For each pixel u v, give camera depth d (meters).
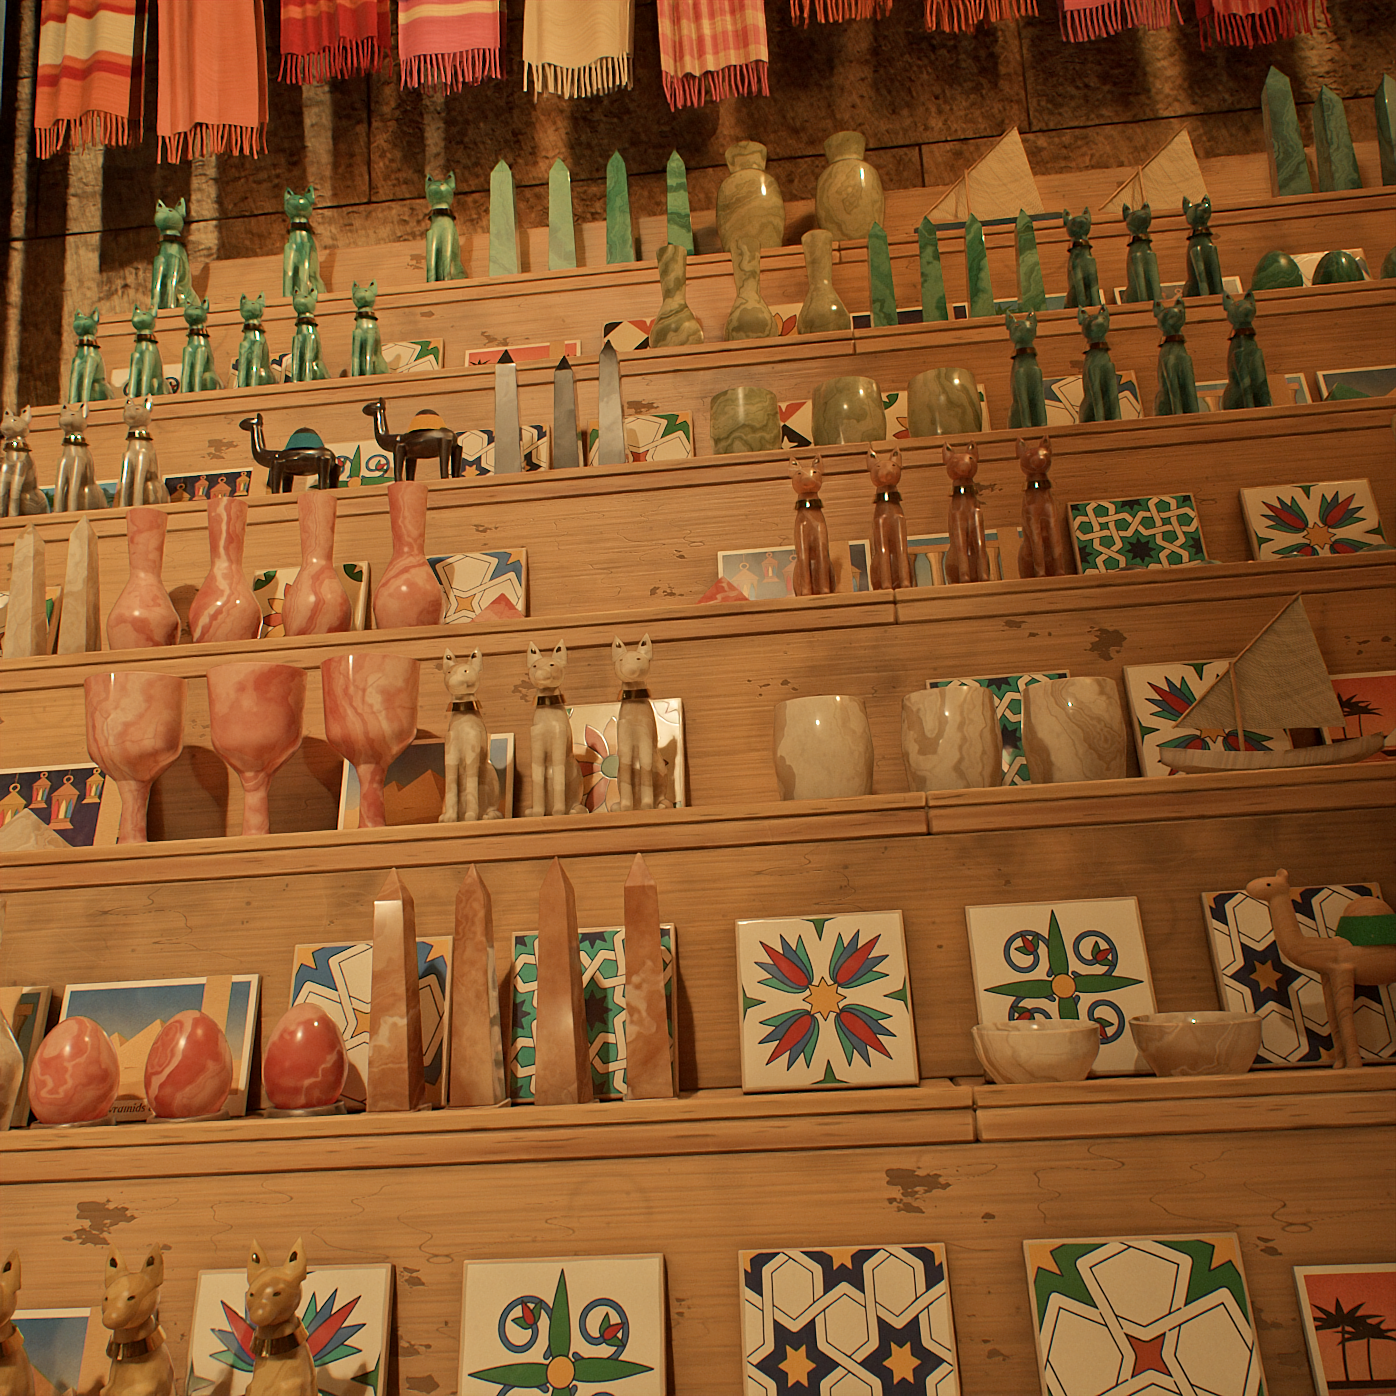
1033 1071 0.761
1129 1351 0.690
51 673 1.145
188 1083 0.809
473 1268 0.742
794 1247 0.737
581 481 1.279
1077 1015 0.851
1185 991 0.875
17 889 0.967
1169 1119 0.731
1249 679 0.965
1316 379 1.367
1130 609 1.065
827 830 0.917
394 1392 0.744
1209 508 1.215
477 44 1.761
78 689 1.140
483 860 0.938
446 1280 0.752
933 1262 0.718
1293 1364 0.702
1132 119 1.890
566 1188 0.755
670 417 1.420
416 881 0.938
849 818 0.917
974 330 1.417
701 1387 0.729
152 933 0.950
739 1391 0.726
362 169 1.994
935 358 1.415
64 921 0.958
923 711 0.950
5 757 1.135
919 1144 0.743
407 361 1.608
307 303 1.526
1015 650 1.068
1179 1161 0.726
